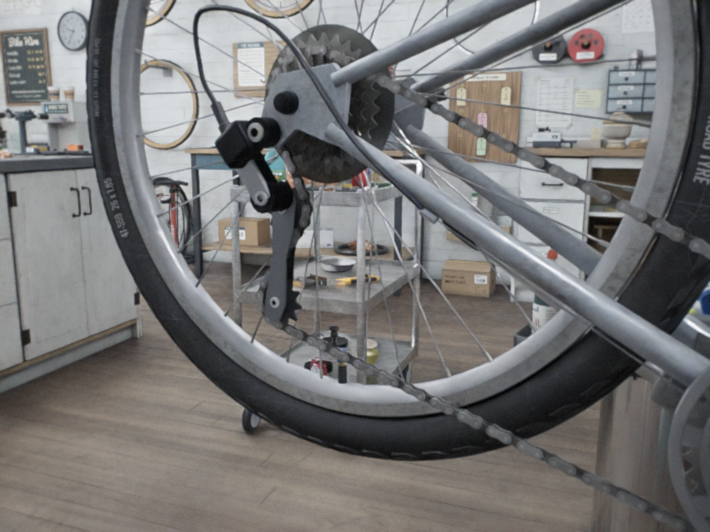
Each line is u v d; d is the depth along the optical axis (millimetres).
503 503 1767
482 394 551
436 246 4476
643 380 1381
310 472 1927
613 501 1478
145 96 5085
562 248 552
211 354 703
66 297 2719
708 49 425
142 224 730
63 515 1706
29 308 2550
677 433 435
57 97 5134
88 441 2118
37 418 2288
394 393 602
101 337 3009
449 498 1791
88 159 2765
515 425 534
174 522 1677
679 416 433
